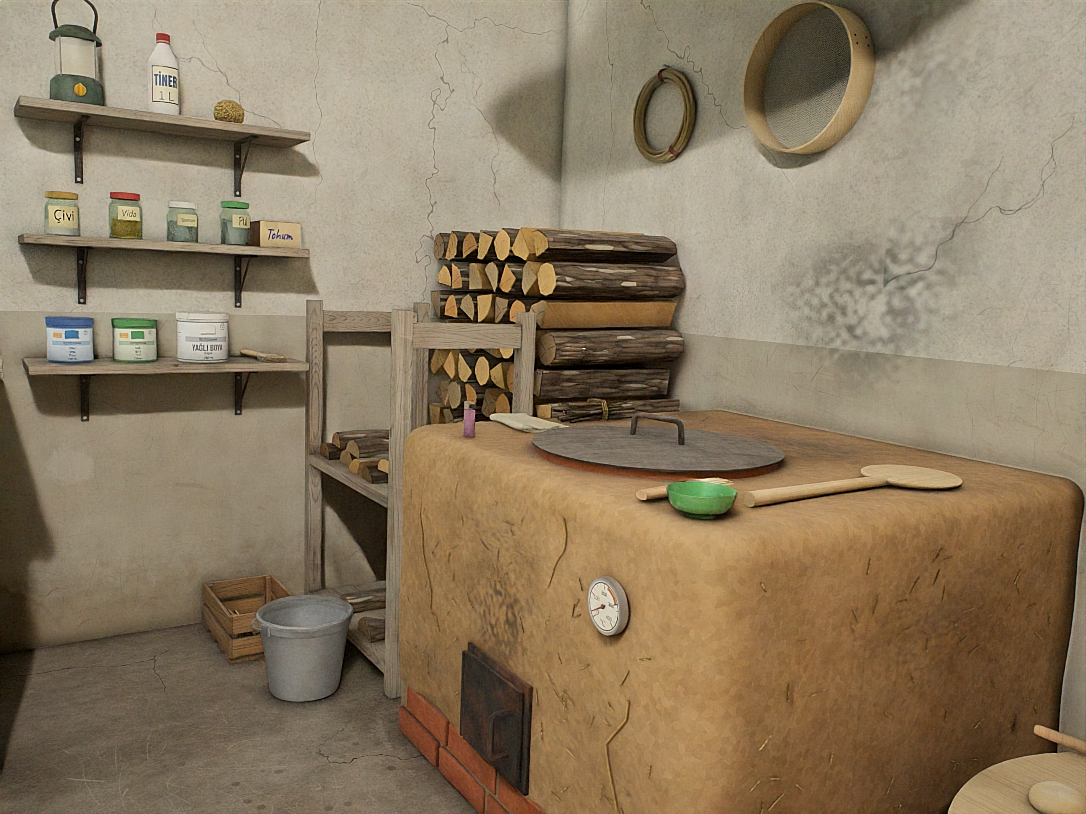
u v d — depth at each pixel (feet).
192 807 5.780
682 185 8.625
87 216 7.829
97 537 8.217
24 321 7.682
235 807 5.799
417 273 9.541
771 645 4.239
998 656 5.332
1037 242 5.831
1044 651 5.614
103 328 8.013
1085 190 5.574
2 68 7.360
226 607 8.771
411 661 6.605
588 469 5.317
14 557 7.881
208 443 8.629
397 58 9.113
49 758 6.281
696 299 8.522
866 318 6.944
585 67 9.854
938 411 6.464
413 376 9.404
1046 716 5.720
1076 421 5.670
